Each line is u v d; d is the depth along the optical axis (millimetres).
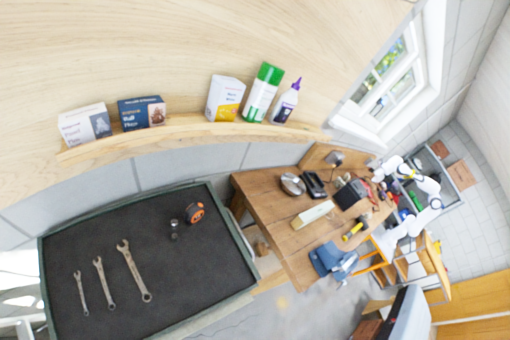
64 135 155
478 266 1634
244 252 557
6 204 171
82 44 86
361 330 1699
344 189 862
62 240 344
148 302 405
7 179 144
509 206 984
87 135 189
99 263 377
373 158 1310
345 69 341
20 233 257
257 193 717
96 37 89
